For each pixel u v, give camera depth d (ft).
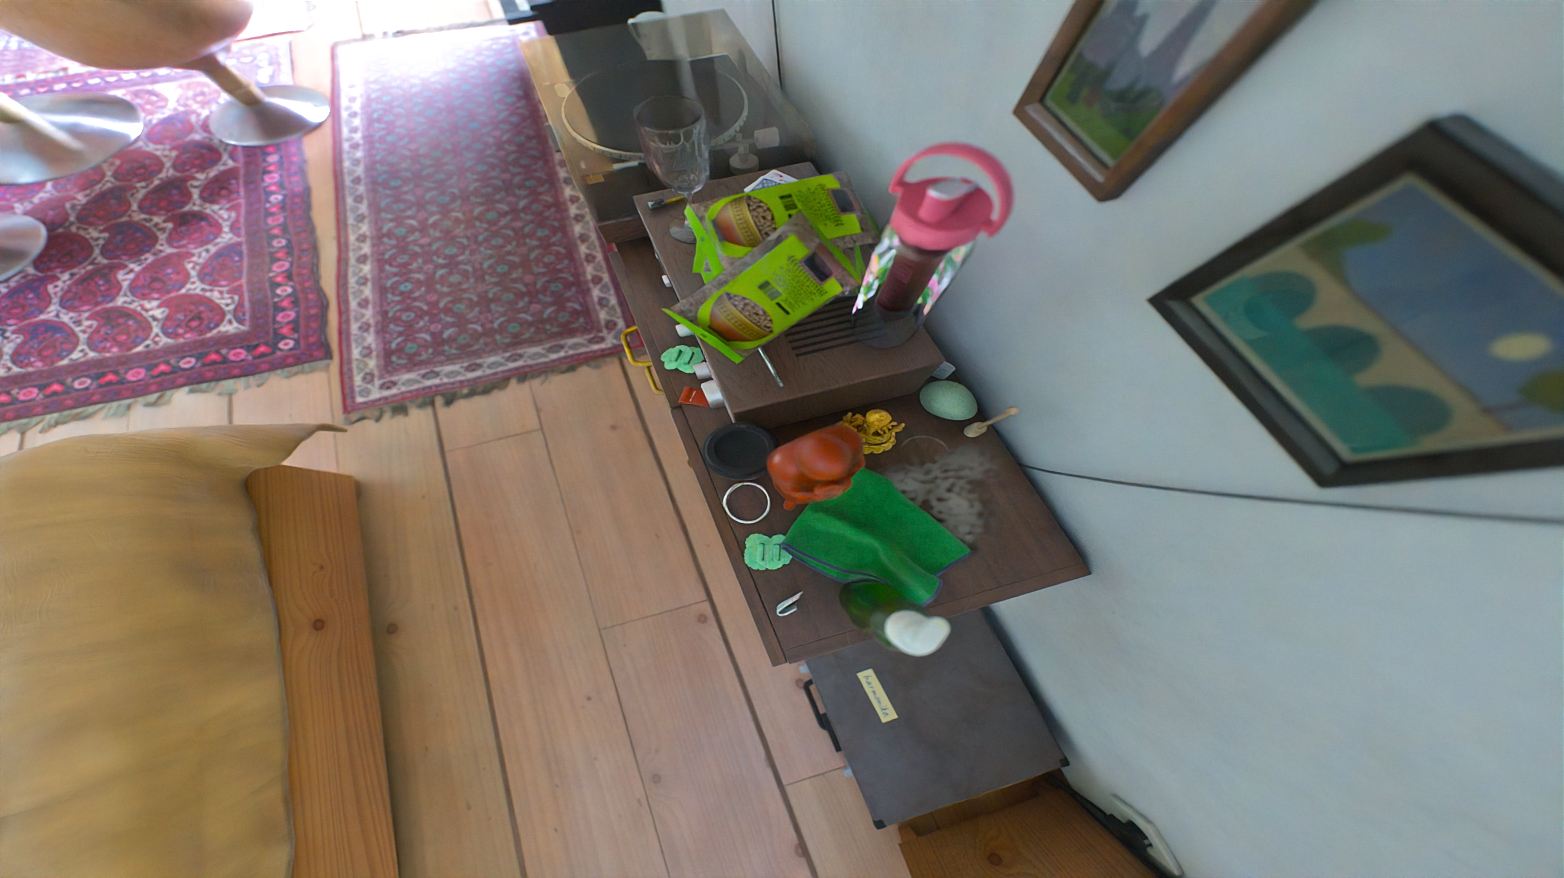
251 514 2.808
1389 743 1.038
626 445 4.038
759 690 3.327
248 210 5.074
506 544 3.726
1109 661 1.939
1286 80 0.759
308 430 3.194
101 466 2.281
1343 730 1.124
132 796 1.907
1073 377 1.466
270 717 2.444
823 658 2.756
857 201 1.373
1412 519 0.841
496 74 5.924
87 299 4.638
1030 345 1.589
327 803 2.667
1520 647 0.780
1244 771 1.484
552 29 4.249
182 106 5.732
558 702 3.307
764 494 1.843
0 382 4.281
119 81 5.921
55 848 1.743
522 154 5.379
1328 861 1.325
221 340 4.447
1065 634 2.188
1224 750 1.528
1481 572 0.786
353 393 4.218
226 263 4.800
